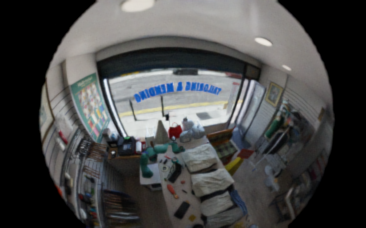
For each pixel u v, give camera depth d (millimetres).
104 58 945
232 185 1071
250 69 2053
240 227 488
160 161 1506
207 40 1299
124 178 1740
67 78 296
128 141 1426
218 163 1560
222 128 2580
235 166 1509
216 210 748
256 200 1271
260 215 820
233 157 2523
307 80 439
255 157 2393
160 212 1239
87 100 831
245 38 668
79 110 642
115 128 1840
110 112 1602
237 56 1704
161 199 1515
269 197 1174
